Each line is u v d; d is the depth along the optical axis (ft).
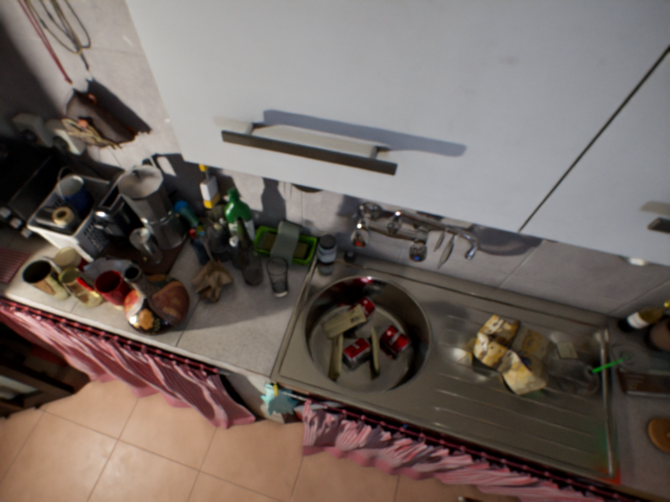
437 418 3.105
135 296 3.344
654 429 2.952
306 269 3.835
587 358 3.307
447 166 1.341
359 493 5.304
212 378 3.553
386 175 1.468
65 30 2.638
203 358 3.471
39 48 2.852
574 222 1.373
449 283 3.691
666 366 3.237
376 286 3.899
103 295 3.387
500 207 1.423
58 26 2.628
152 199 3.319
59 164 3.961
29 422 5.916
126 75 2.820
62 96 3.233
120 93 2.997
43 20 2.623
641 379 3.147
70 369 6.327
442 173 1.374
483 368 3.296
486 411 3.118
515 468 3.952
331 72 1.173
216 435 5.747
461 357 3.351
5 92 3.421
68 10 2.494
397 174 1.446
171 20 1.186
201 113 1.485
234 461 5.560
